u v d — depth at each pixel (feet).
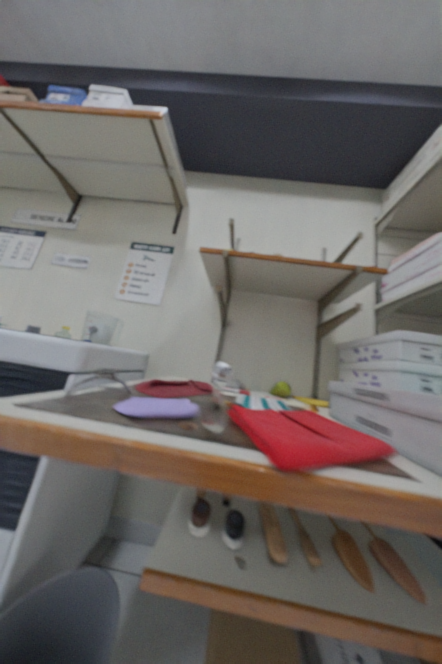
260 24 2.105
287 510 1.686
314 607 1.000
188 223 3.248
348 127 2.555
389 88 2.346
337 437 0.756
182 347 2.771
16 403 0.715
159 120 2.147
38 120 2.338
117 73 2.569
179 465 0.526
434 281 1.921
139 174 2.839
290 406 1.607
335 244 3.070
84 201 3.422
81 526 1.691
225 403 1.299
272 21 2.076
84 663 1.129
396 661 1.596
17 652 1.048
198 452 0.556
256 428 0.706
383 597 1.101
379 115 2.397
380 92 2.335
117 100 2.338
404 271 2.431
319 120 2.531
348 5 1.922
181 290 2.974
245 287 2.721
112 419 0.687
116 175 2.915
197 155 3.199
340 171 3.099
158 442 0.580
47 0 2.166
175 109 2.651
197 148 3.094
